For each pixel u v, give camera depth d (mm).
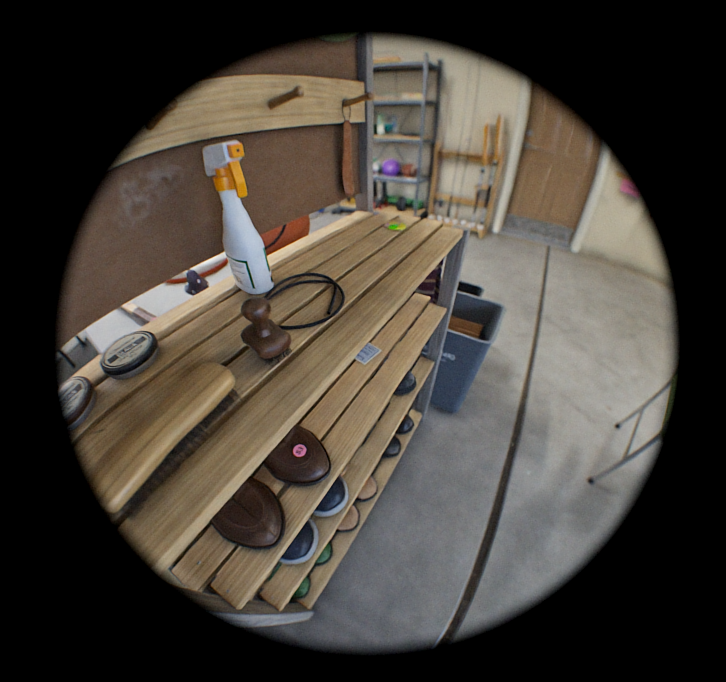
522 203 2895
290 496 435
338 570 844
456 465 1118
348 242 612
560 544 858
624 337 1710
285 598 489
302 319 399
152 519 196
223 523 369
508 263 2513
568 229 2779
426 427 1256
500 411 1311
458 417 1293
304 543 530
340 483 636
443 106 2608
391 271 531
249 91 365
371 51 526
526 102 2190
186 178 363
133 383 308
